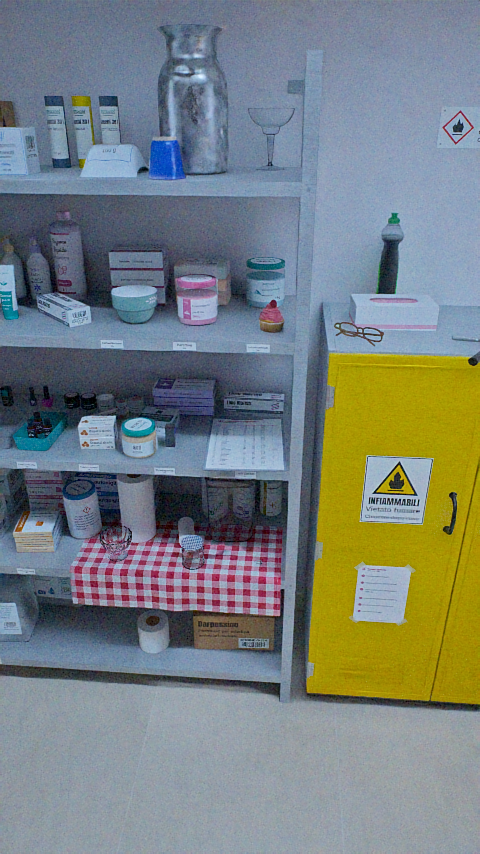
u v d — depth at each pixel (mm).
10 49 1604
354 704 2007
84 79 1623
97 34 1573
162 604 1845
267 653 2046
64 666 2019
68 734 1906
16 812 1692
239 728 1927
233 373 1973
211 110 1372
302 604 2382
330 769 1807
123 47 1582
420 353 1447
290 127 1636
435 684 1909
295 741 1887
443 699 1936
